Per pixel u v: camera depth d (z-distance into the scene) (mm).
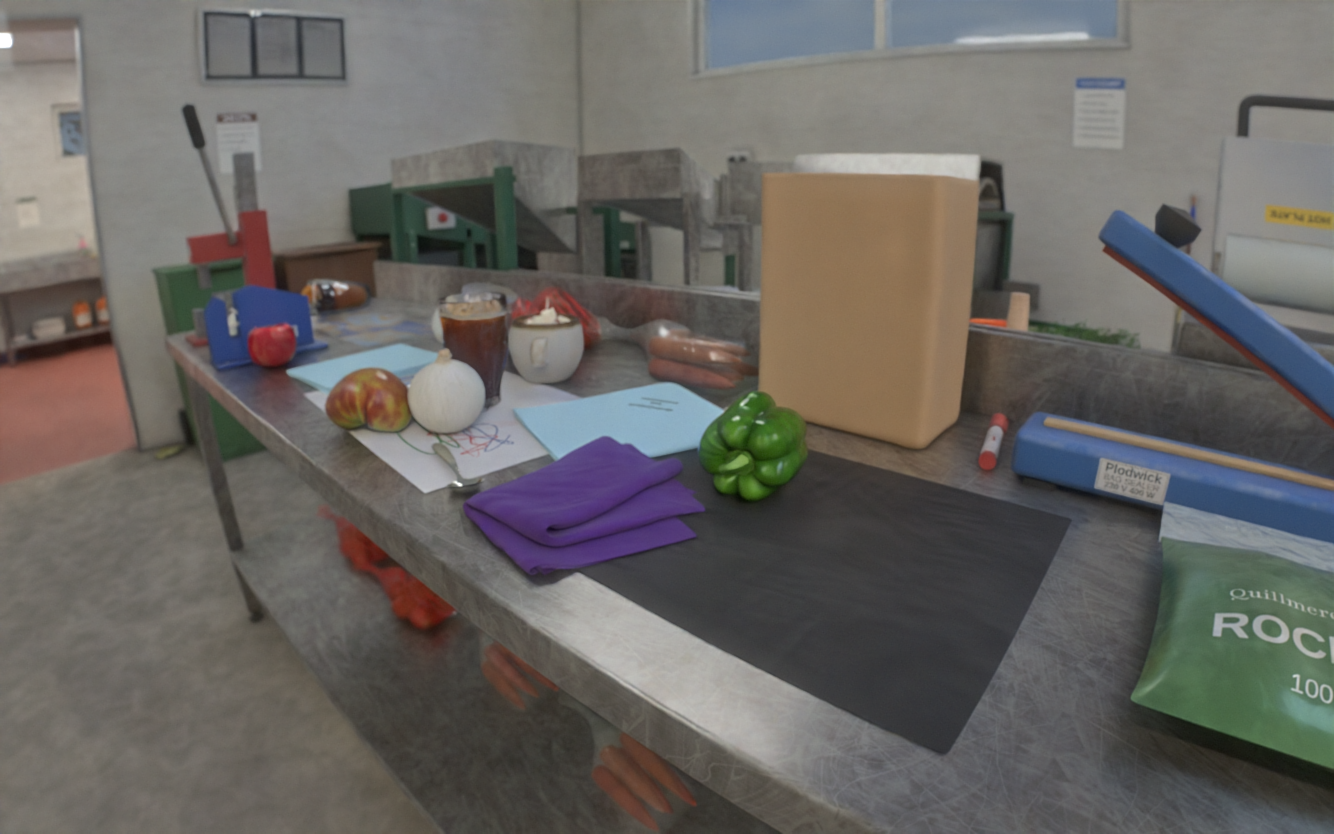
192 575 1798
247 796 1057
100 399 3693
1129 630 347
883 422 659
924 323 603
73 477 2479
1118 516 485
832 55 3174
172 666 1392
